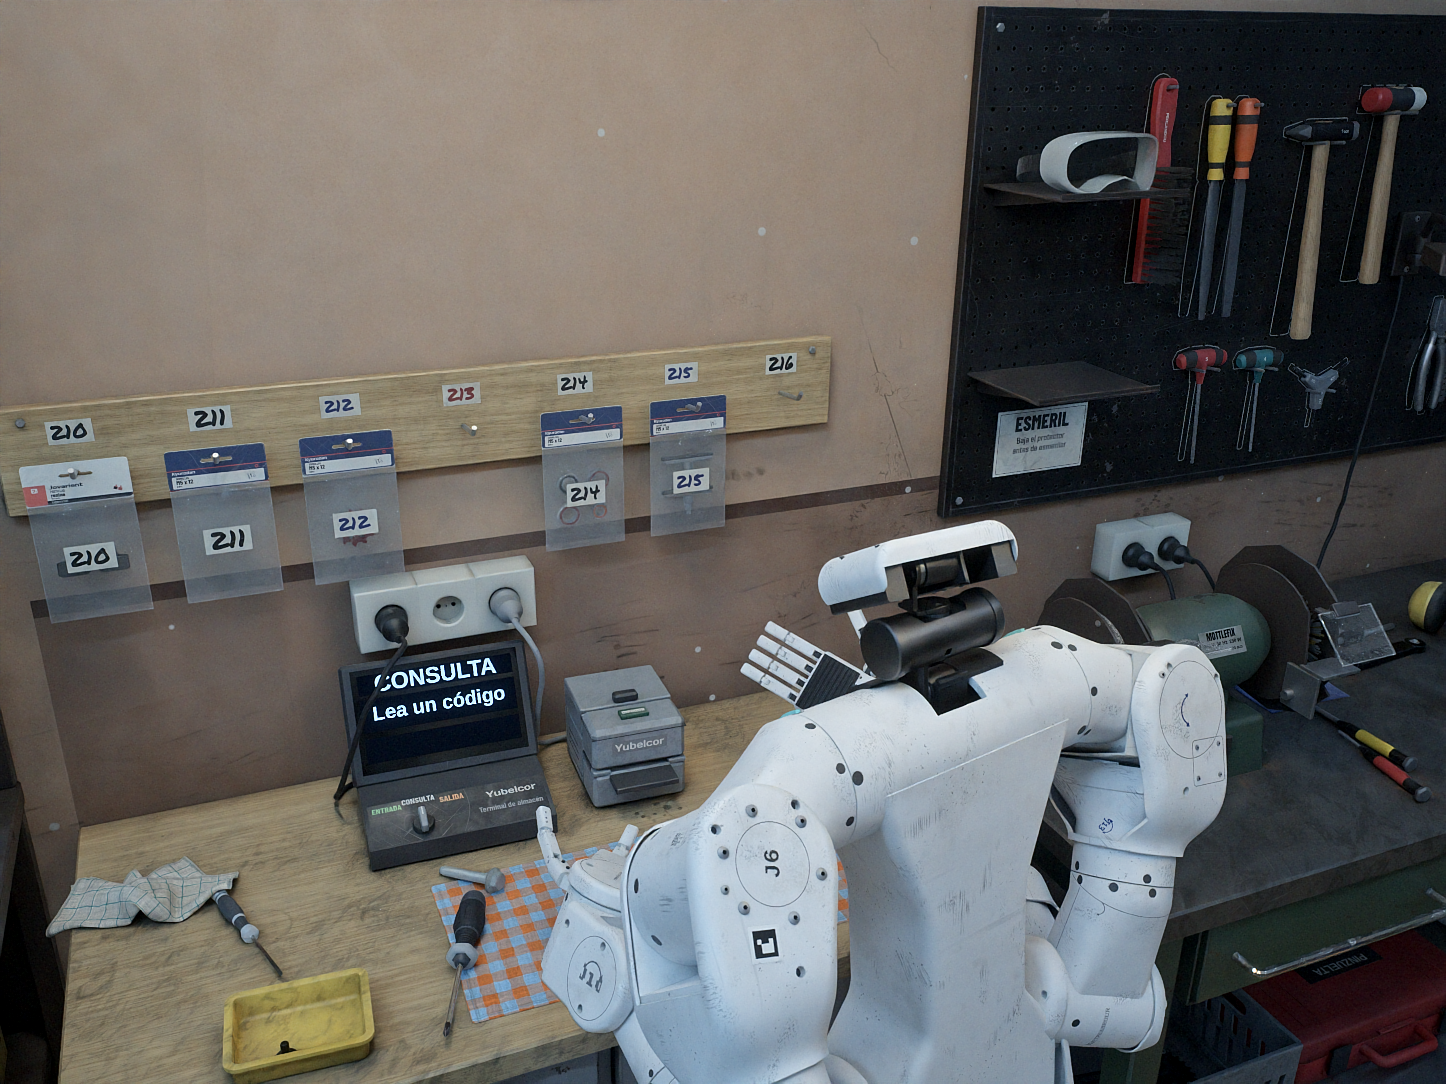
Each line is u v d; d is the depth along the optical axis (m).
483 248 1.485
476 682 1.587
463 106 1.420
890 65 1.603
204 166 1.340
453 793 1.529
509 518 1.620
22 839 1.479
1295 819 1.581
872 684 0.952
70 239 1.315
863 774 0.887
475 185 1.456
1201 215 1.858
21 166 1.275
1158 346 1.915
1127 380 1.765
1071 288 1.814
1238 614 1.624
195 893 1.420
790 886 0.806
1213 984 1.499
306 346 1.446
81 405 1.358
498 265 1.499
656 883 0.840
